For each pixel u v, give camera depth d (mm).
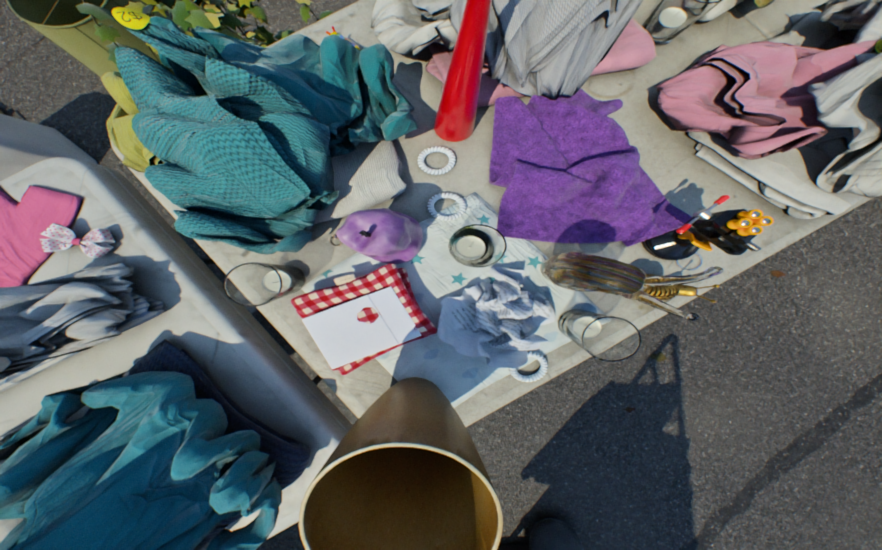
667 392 939
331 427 345
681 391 940
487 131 356
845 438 935
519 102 330
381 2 304
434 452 285
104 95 979
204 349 340
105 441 261
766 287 960
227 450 259
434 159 354
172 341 340
